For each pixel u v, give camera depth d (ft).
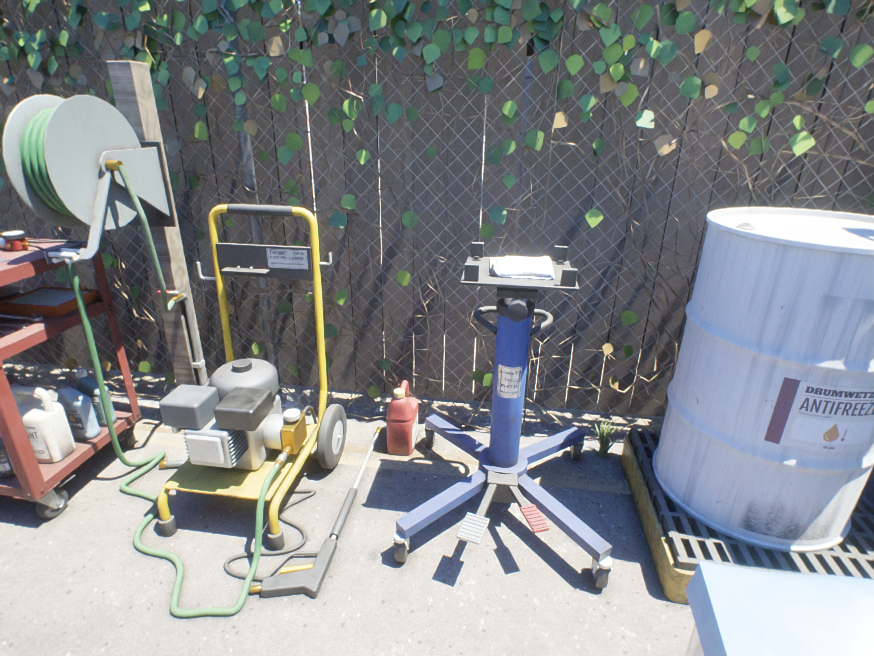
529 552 5.243
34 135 4.558
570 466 6.547
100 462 6.521
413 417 6.612
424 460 6.629
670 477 5.332
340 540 5.364
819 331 3.920
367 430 7.249
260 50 5.867
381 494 6.024
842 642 1.851
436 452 6.790
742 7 4.894
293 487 6.121
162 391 8.208
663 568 4.831
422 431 7.241
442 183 6.125
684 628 4.477
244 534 5.427
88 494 5.971
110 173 5.021
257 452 5.409
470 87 5.584
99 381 5.519
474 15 5.224
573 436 6.299
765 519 4.630
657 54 5.107
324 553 5.065
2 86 6.306
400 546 4.965
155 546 5.264
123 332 7.694
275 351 7.568
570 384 6.930
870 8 4.831
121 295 7.426
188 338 6.754
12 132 4.525
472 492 5.390
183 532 5.444
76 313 5.628
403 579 4.920
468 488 5.357
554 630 4.447
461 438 6.199
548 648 4.295
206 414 5.021
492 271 4.637
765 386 4.266
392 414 6.475
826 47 4.972
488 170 5.980
